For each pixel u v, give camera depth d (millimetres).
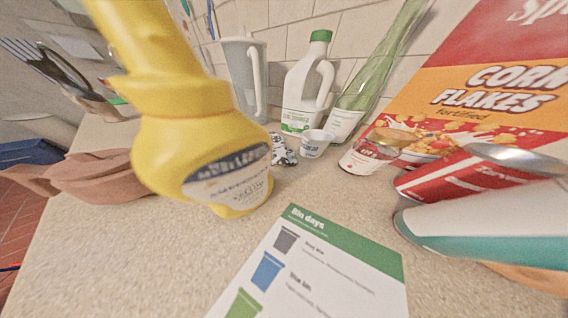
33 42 1022
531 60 111
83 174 118
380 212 163
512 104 129
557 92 112
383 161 172
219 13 376
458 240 93
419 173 166
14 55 1008
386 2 185
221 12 370
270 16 295
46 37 1063
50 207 153
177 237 130
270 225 144
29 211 924
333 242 131
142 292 97
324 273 110
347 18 220
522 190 74
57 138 1303
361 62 245
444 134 176
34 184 131
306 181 207
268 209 161
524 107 126
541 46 105
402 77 223
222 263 113
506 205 75
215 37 450
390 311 93
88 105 349
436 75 151
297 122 313
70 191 121
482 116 145
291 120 319
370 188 198
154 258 115
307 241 130
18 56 1019
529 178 101
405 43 199
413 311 93
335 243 130
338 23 231
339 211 162
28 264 108
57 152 1400
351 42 236
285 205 167
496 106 136
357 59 247
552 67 107
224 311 90
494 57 121
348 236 136
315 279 106
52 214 146
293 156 240
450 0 156
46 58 279
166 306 91
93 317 86
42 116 1179
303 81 233
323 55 211
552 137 125
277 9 277
